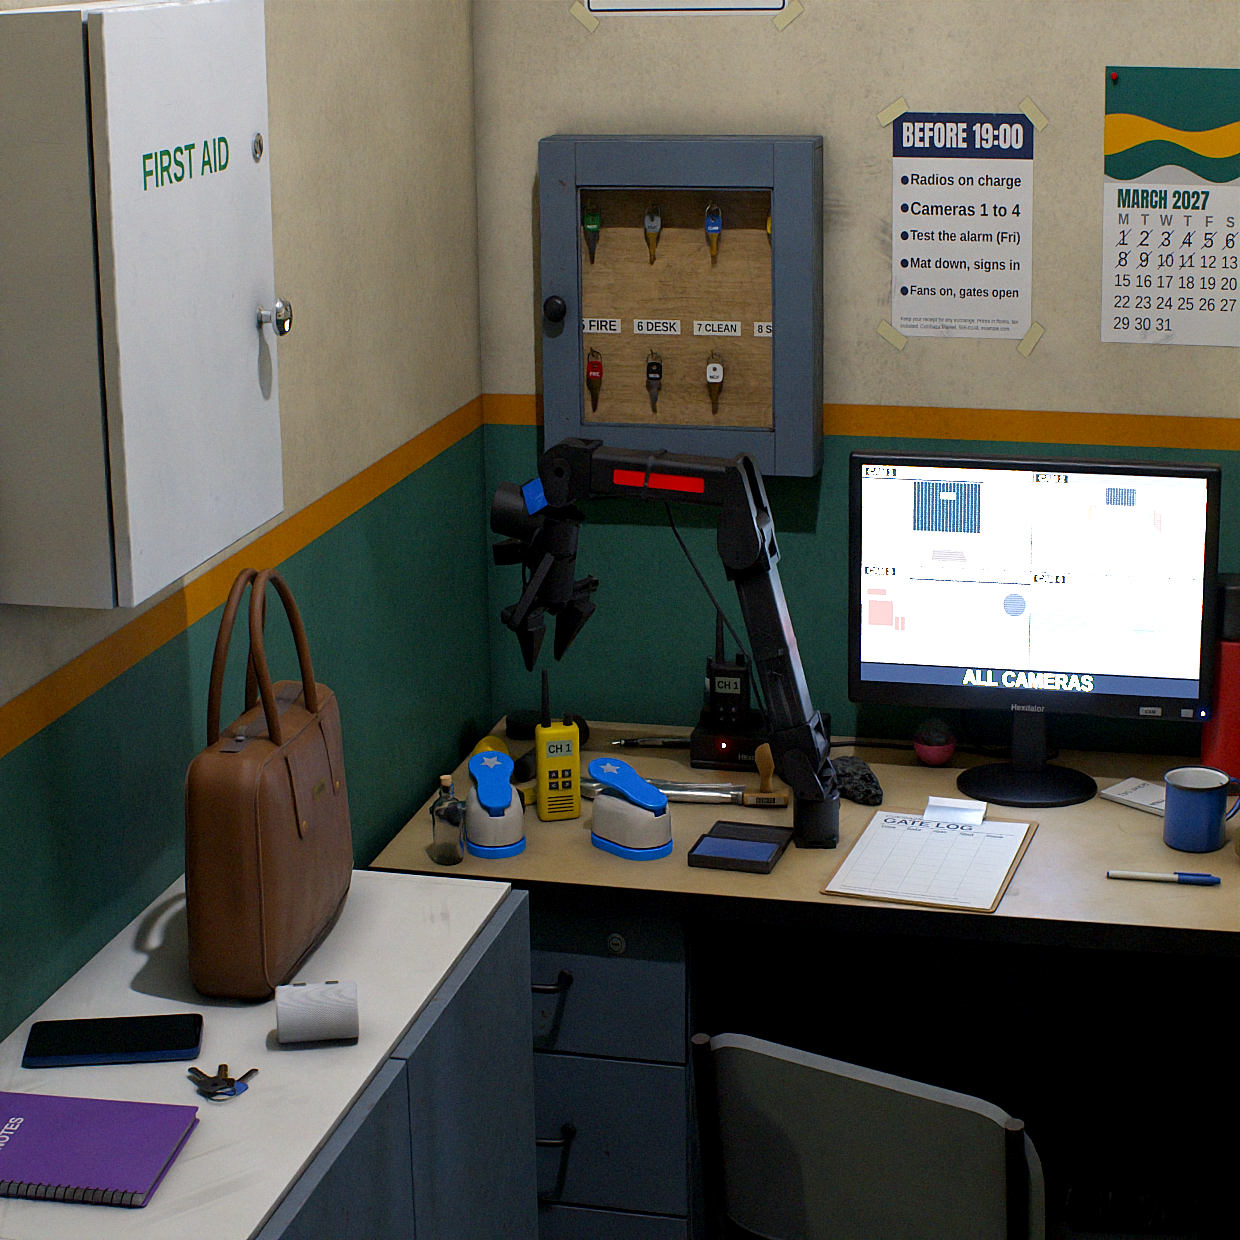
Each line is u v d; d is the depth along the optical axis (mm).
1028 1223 2272
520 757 3347
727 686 3378
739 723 3386
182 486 2142
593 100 3388
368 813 3104
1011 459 3166
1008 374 3329
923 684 3262
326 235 2875
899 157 3299
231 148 2215
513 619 3094
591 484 3060
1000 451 3355
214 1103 2025
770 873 3002
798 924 2922
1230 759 3211
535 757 3354
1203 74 3171
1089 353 3294
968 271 3310
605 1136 3087
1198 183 3204
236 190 2231
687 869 3021
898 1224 2368
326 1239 1926
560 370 3395
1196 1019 3427
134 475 2042
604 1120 3082
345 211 2935
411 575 3239
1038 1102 3557
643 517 3507
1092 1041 3474
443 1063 2222
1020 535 3182
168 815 2489
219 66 2178
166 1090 2048
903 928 2890
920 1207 2344
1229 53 3156
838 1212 2409
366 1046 2129
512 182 3444
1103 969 3445
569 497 3068
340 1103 2024
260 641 2221
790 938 3555
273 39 2681
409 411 3206
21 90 1970
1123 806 3198
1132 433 3303
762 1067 2404
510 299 3484
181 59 2095
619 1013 3042
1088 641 3191
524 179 3439
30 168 1984
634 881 2986
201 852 2188
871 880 2959
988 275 3304
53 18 1949
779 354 3312
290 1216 1852
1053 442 3333
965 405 3354
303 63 2774
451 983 2270
